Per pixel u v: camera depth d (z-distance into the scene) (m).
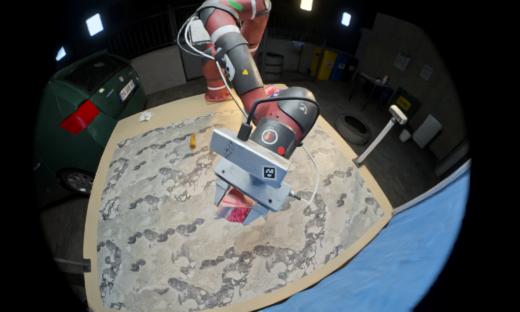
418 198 0.307
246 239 0.413
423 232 0.162
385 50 2.289
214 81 0.784
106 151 0.621
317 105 0.158
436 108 1.507
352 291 0.178
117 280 0.255
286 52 3.012
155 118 0.802
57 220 0.727
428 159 1.701
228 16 0.258
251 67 0.315
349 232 0.412
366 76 2.016
